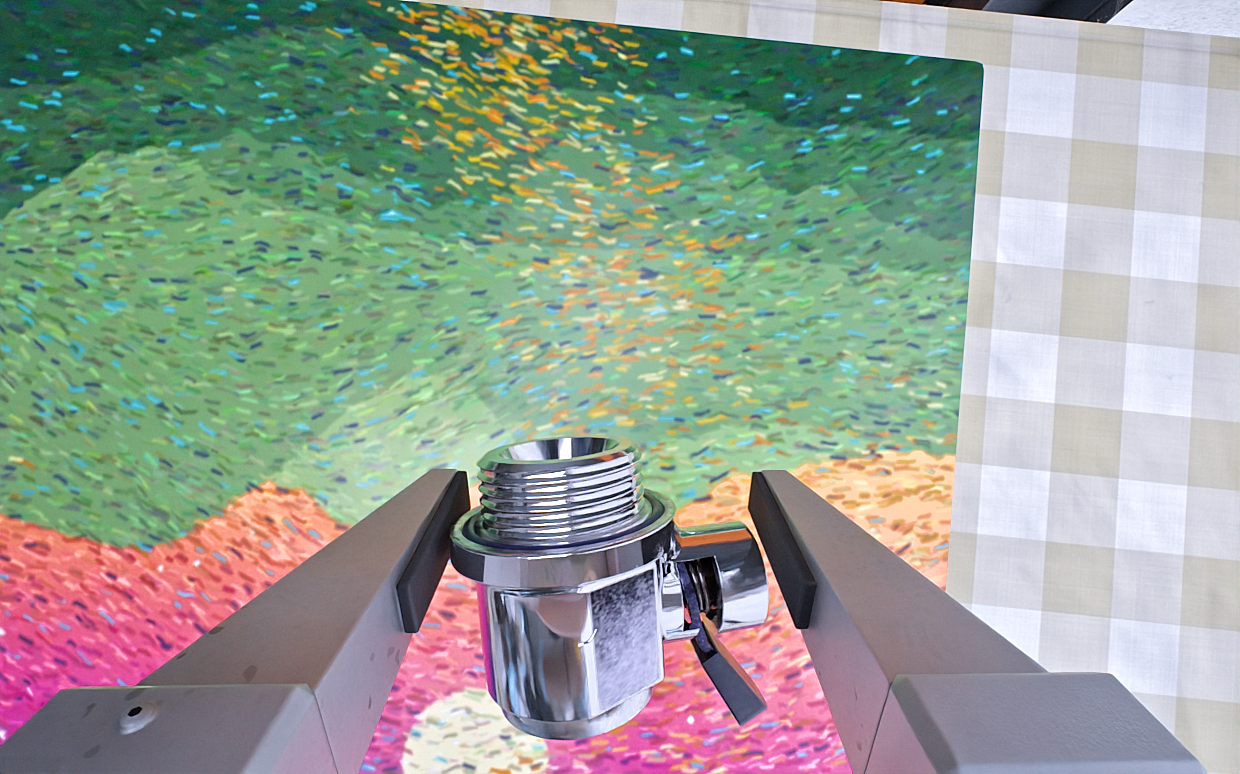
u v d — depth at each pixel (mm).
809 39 271
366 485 258
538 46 269
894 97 269
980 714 51
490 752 252
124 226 264
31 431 259
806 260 265
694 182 266
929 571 257
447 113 267
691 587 94
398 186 265
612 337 262
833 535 85
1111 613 258
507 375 261
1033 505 260
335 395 260
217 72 268
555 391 261
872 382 262
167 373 260
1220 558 259
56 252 263
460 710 253
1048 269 266
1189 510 260
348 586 70
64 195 264
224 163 266
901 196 266
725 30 271
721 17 271
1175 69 271
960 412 262
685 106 268
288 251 264
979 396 263
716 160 267
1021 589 258
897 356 263
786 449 260
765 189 266
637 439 260
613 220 265
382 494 258
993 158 269
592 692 82
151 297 262
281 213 264
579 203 265
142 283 262
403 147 266
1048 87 271
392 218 265
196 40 269
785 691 254
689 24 271
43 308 261
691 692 254
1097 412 263
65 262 263
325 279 263
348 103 267
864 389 262
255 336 261
